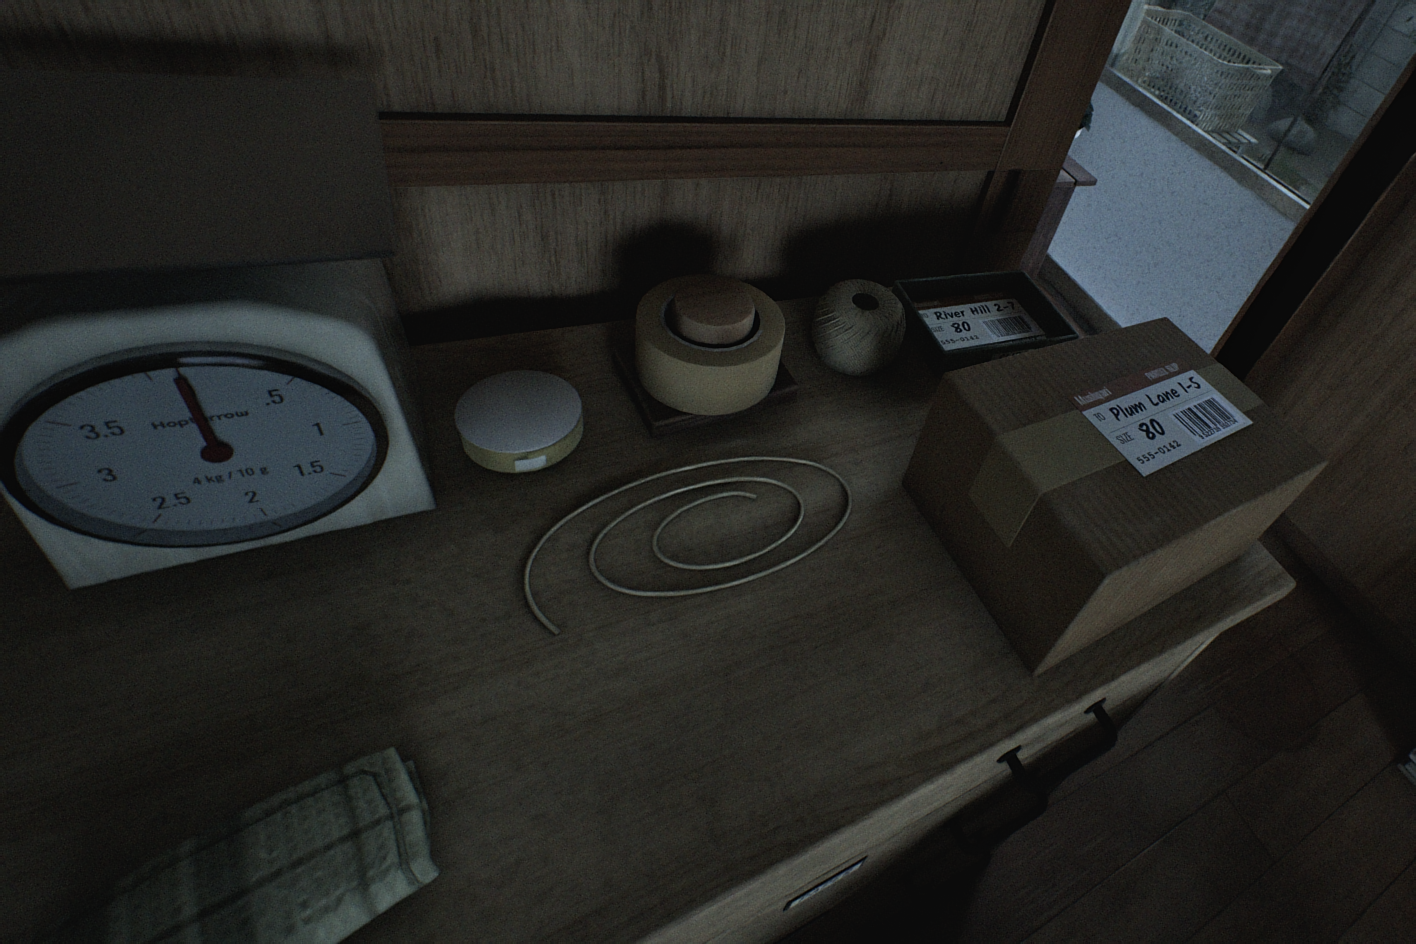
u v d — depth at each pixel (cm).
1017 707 46.3
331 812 32.2
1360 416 160.6
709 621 45.2
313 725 36.2
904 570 51.6
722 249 69.2
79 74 35.1
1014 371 51.7
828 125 64.6
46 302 30.1
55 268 26.8
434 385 52.7
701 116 59.6
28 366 29.9
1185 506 46.2
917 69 66.7
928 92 69.0
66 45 39.5
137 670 36.0
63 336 29.8
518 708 39.1
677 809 37.6
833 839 38.5
